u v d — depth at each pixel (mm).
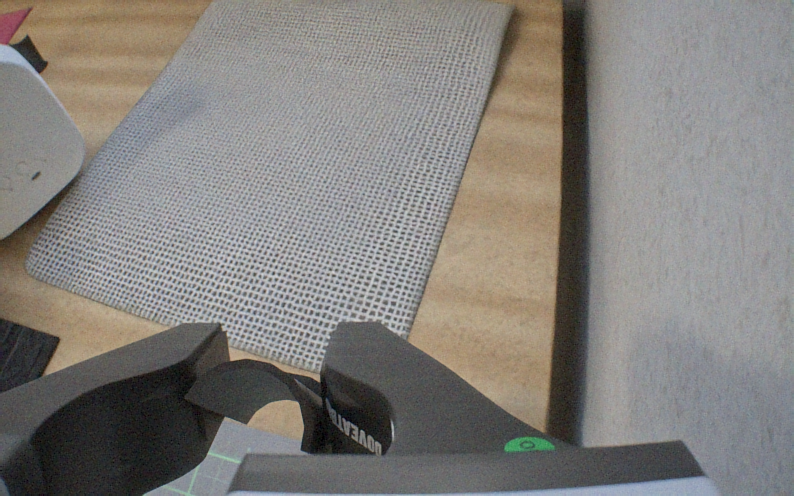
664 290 213
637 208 274
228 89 490
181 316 368
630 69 315
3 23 616
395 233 390
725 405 140
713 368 153
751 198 140
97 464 88
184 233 406
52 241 412
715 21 173
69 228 419
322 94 473
